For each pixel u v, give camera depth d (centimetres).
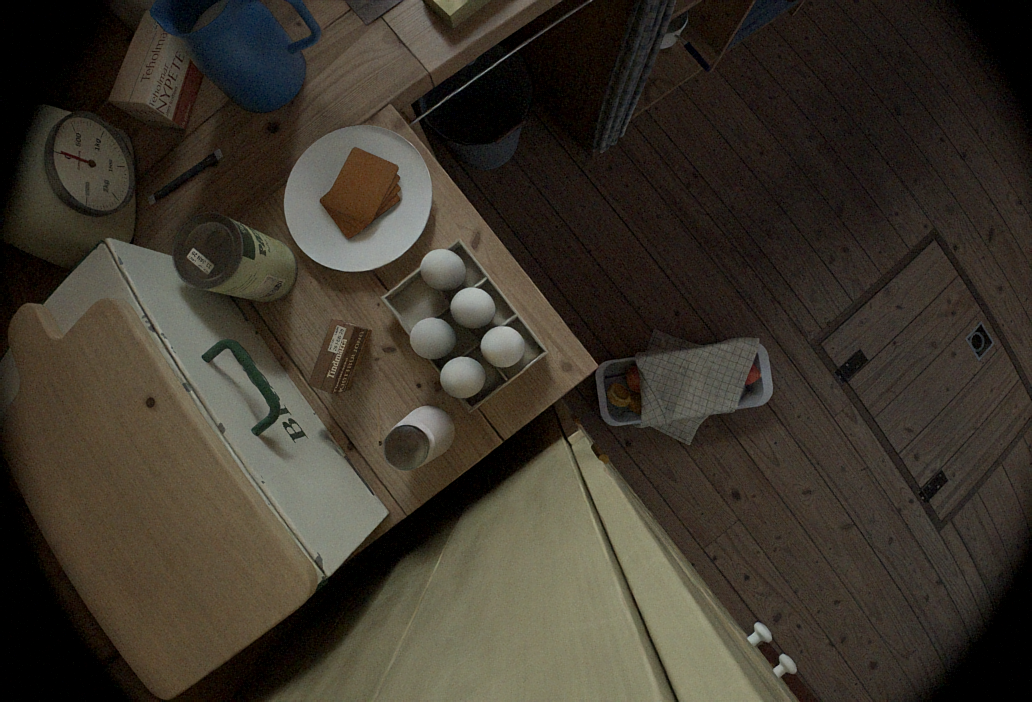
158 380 34.3
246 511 33.8
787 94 144.1
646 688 12.4
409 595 37.9
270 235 53.0
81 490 33.9
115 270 36.7
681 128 143.5
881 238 141.4
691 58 134.4
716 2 120.7
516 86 127.6
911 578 135.6
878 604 135.2
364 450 51.6
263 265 45.8
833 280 140.8
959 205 142.0
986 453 137.5
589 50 101.6
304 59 53.3
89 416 34.2
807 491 137.4
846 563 136.1
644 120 143.7
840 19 145.6
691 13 131.6
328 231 52.5
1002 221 141.6
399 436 40.9
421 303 51.3
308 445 45.8
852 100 143.9
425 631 28.0
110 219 48.8
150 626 33.3
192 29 45.1
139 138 53.8
